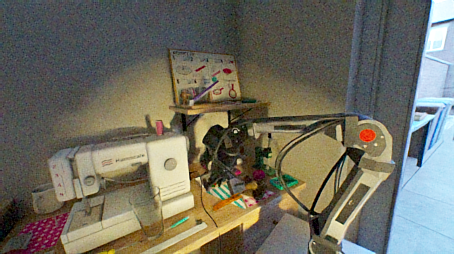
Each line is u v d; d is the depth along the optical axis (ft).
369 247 2.408
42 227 1.967
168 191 2.042
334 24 2.108
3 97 2.082
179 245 1.664
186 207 2.124
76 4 2.307
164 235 1.789
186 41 3.171
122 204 1.886
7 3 1.994
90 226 1.598
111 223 1.691
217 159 1.627
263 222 2.408
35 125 2.266
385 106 2.049
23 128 2.211
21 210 2.313
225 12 3.511
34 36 2.145
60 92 2.350
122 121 2.802
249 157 3.793
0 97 2.069
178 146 2.028
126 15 2.623
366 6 2.002
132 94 2.822
